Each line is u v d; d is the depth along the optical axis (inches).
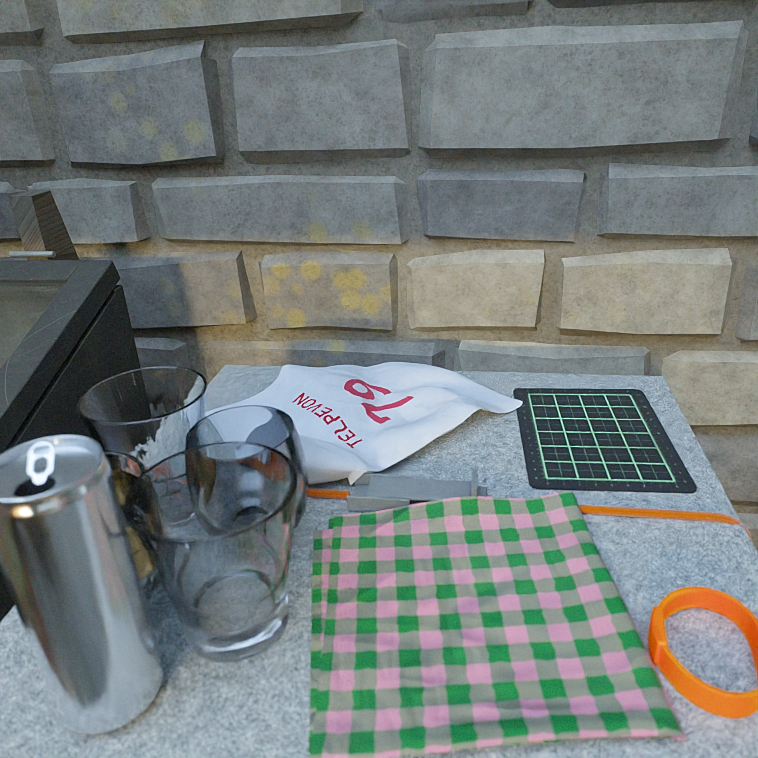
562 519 18.96
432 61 32.17
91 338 29.59
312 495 20.97
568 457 22.36
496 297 36.76
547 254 35.97
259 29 33.25
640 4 30.30
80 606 12.18
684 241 34.52
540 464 22.06
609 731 12.88
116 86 35.04
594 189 34.12
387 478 20.87
